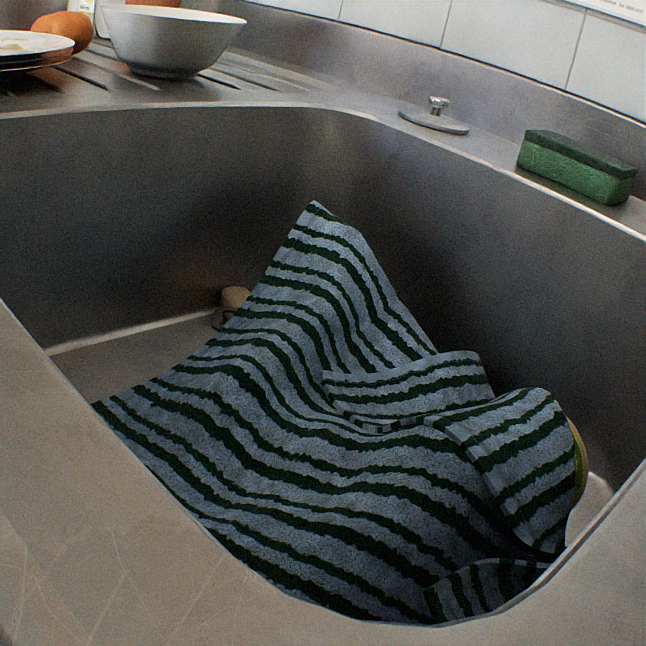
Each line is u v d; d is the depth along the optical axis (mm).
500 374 536
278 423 411
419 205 561
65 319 486
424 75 677
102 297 503
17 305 449
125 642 105
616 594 137
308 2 766
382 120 573
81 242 468
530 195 491
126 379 478
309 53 777
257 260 610
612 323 463
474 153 530
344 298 491
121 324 528
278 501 364
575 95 582
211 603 117
